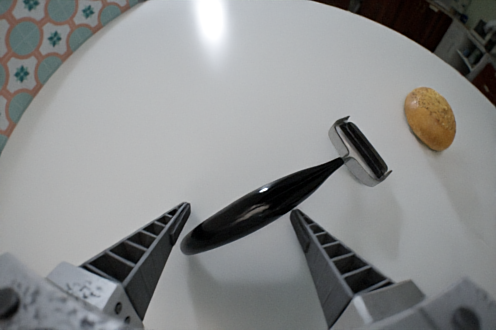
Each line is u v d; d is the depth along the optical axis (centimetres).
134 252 5.8
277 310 8.9
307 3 27.0
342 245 6.8
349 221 11.0
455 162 12.3
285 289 9.4
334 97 15.7
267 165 13.0
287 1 27.1
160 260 6.4
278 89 16.1
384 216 10.9
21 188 12.3
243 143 13.8
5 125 15.1
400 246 9.8
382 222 10.8
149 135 14.4
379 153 13.1
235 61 18.2
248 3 26.5
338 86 16.4
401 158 12.8
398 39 22.9
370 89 16.3
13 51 11.9
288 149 13.5
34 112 18.2
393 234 10.3
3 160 14.4
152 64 18.9
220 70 17.6
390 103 15.5
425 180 11.8
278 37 20.4
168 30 22.9
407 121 14.6
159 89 16.8
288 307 8.9
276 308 8.9
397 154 13.0
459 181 11.4
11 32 9.8
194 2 28.3
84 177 12.9
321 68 17.6
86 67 21.0
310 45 19.6
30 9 10.9
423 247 9.5
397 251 9.7
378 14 155.7
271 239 10.8
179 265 10.2
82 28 24.3
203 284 9.7
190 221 11.4
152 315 8.6
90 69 20.5
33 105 19.2
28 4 10.0
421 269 8.7
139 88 17.2
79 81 19.5
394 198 11.4
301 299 9.1
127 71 18.8
